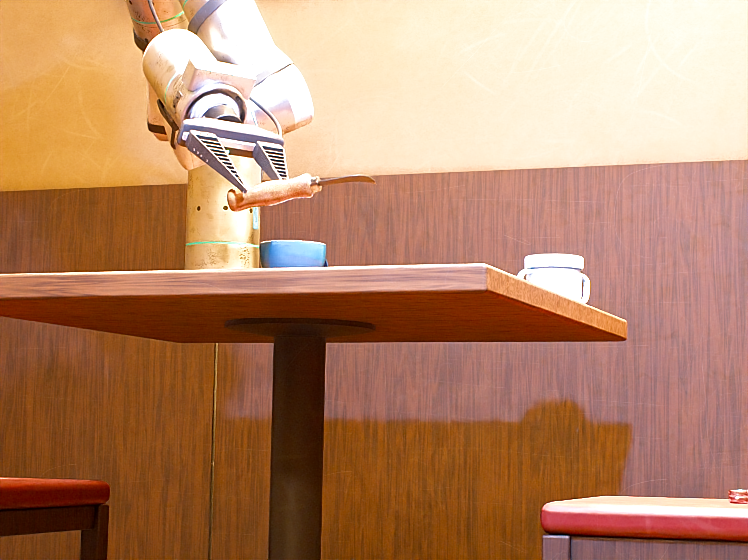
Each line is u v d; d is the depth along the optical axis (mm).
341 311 2132
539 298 2070
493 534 2875
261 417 3056
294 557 2286
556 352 2870
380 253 3007
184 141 2159
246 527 3043
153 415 3136
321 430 2328
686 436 2775
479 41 3000
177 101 2239
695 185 2815
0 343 3274
